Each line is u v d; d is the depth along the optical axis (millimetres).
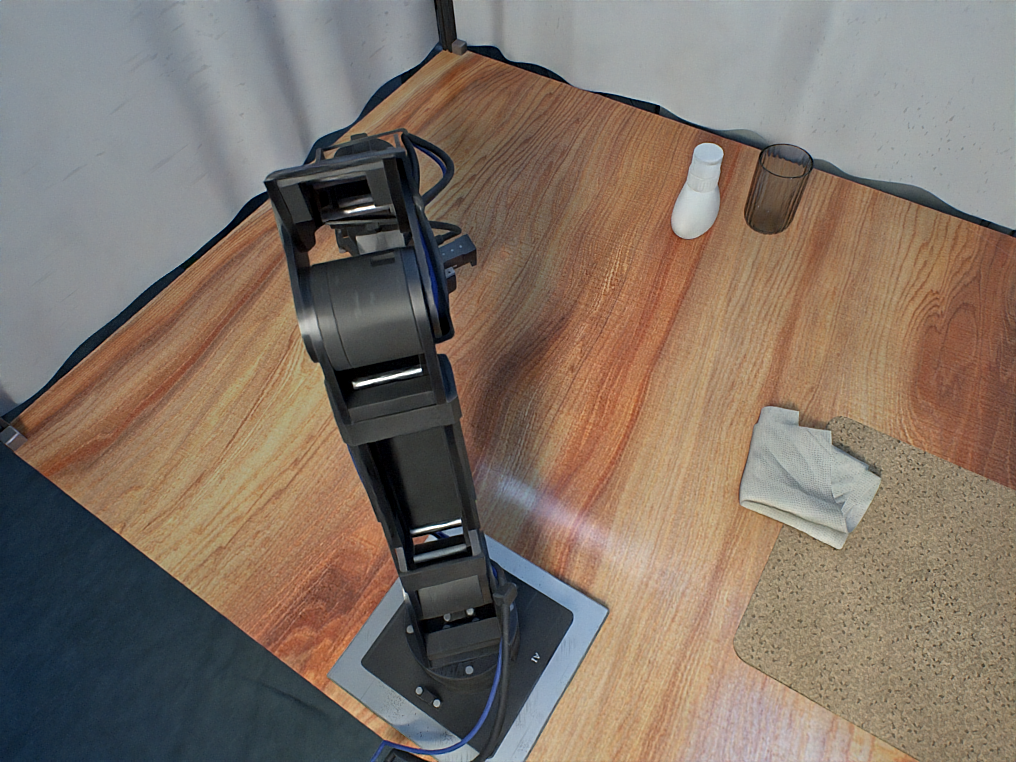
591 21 1033
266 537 732
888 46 849
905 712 611
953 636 644
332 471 771
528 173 1024
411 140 619
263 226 988
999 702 612
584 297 891
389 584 699
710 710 624
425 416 412
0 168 714
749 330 851
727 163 1017
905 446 752
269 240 972
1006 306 853
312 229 404
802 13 882
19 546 1599
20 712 1402
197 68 855
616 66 1078
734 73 981
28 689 1426
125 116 796
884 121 913
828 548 695
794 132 984
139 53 776
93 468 787
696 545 707
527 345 853
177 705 1397
